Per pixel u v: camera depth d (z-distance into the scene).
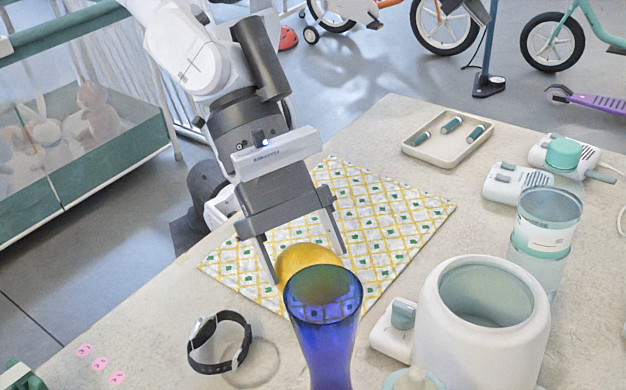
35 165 1.973
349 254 0.714
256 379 0.581
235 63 0.592
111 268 1.796
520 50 2.684
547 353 0.578
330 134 2.359
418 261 0.701
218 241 0.762
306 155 0.543
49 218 1.889
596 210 0.751
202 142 2.379
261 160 0.527
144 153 2.133
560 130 2.241
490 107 2.435
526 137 0.910
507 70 2.712
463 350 0.469
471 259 0.531
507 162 0.857
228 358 0.605
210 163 1.610
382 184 0.830
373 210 0.782
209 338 0.626
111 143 1.994
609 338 0.587
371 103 2.551
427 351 0.510
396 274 0.679
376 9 2.939
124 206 2.062
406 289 0.665
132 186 2.164
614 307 0.619
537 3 3.417
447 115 0.974
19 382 0.533
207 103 0.618
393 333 0.583
